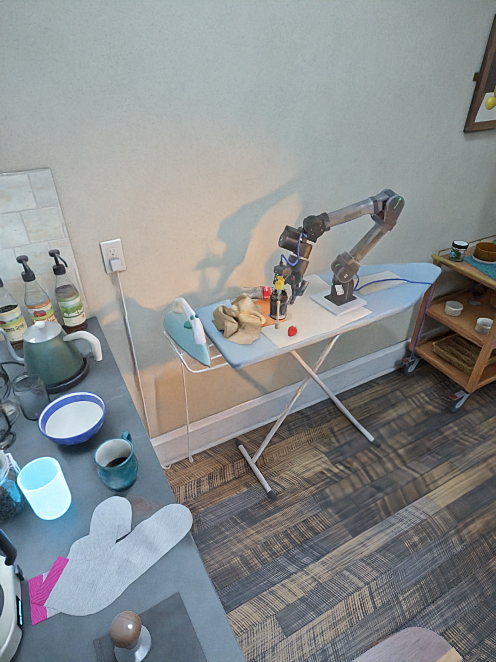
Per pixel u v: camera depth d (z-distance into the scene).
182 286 1.580
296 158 1.530
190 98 1.251
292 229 1.397
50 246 1.270
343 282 1.512
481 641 1.445
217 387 1.963
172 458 2.048
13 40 0.995
